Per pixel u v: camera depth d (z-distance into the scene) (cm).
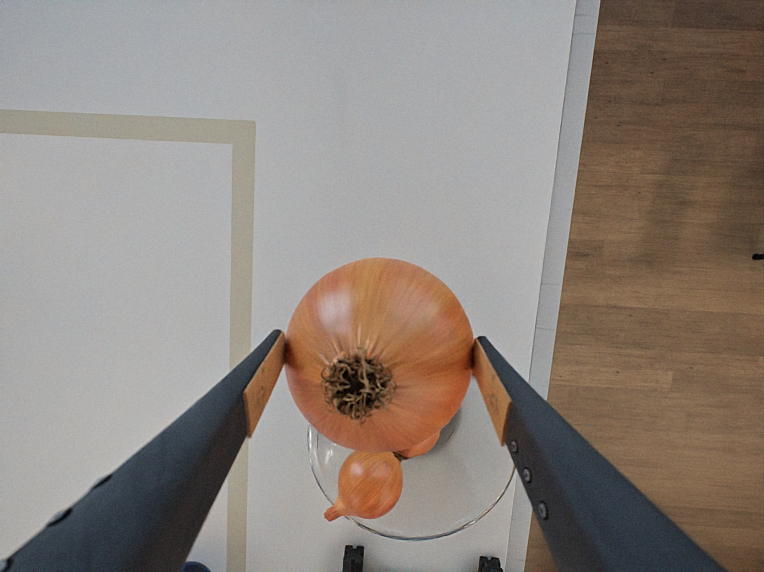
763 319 139.2
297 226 50.3
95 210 50.9
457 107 47.5
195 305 52.3
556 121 47.3
